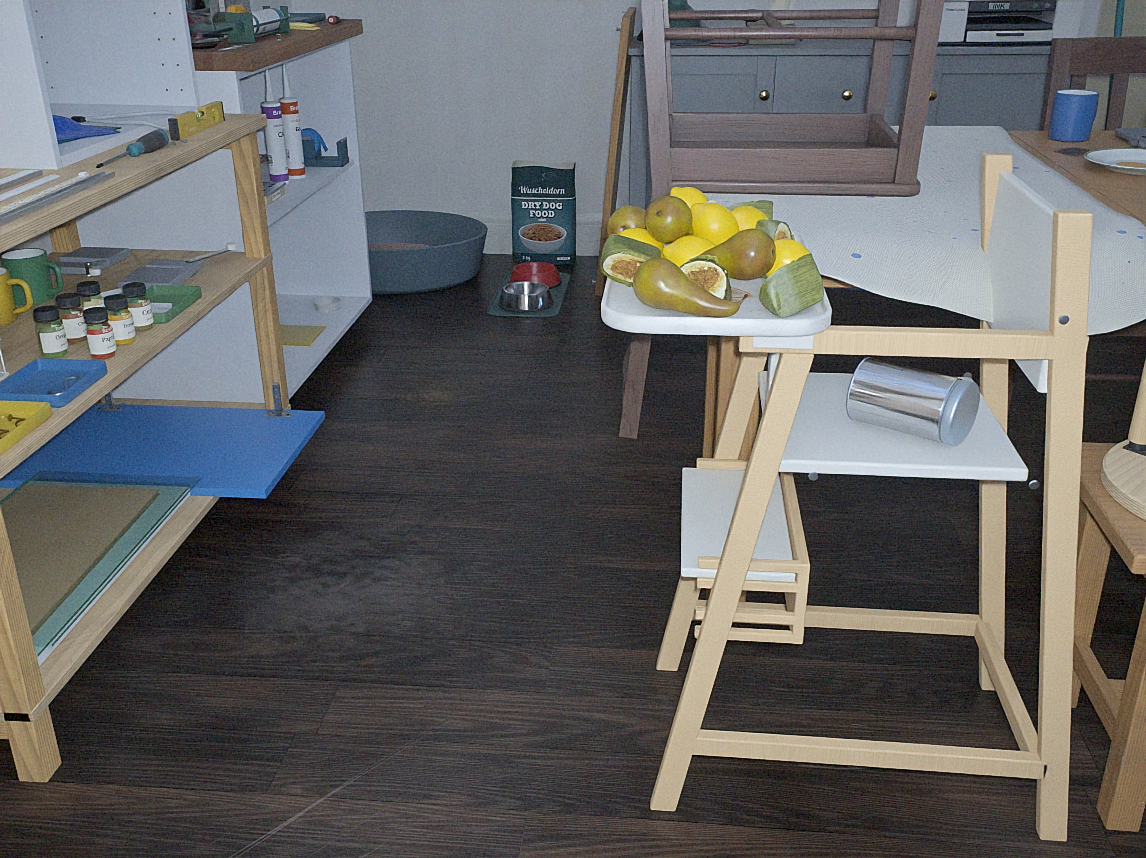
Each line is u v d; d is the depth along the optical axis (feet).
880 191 6.126
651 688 6.175
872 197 6.140
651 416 9.563
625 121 13.516
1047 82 8.434
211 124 7.400
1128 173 6.603
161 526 6.866
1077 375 4.248
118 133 6.825
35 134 6.061
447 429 9.345
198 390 9.030
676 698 6.095
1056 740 4.934
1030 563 7.354
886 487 8.341
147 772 5.608
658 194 6.288
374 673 6.316
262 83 10.835
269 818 5.311
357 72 13.600
